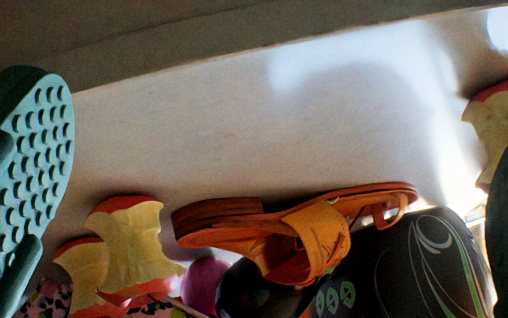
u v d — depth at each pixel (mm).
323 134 321
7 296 73
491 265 91
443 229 618
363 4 220
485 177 304
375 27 218
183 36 217
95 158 274
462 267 584
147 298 336
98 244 399
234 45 214
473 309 558
